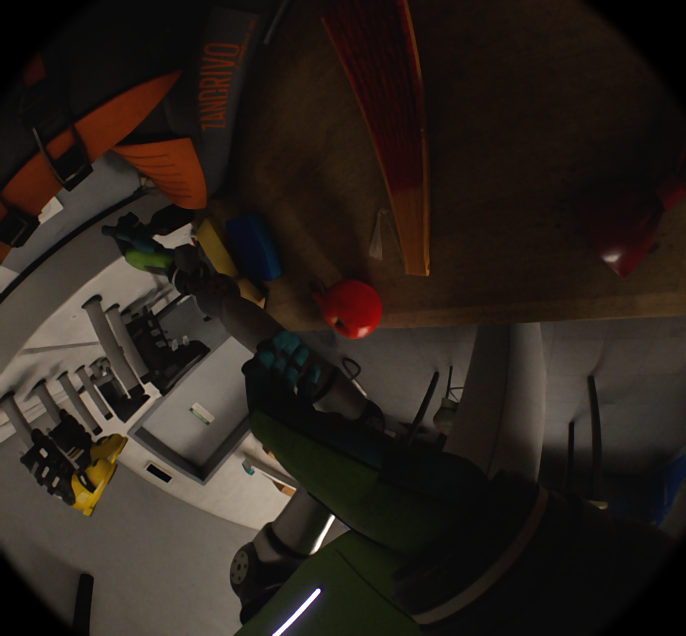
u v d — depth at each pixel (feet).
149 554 1.772
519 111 0.175
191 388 6.154
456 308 0.568
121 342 1.560
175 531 3.051
